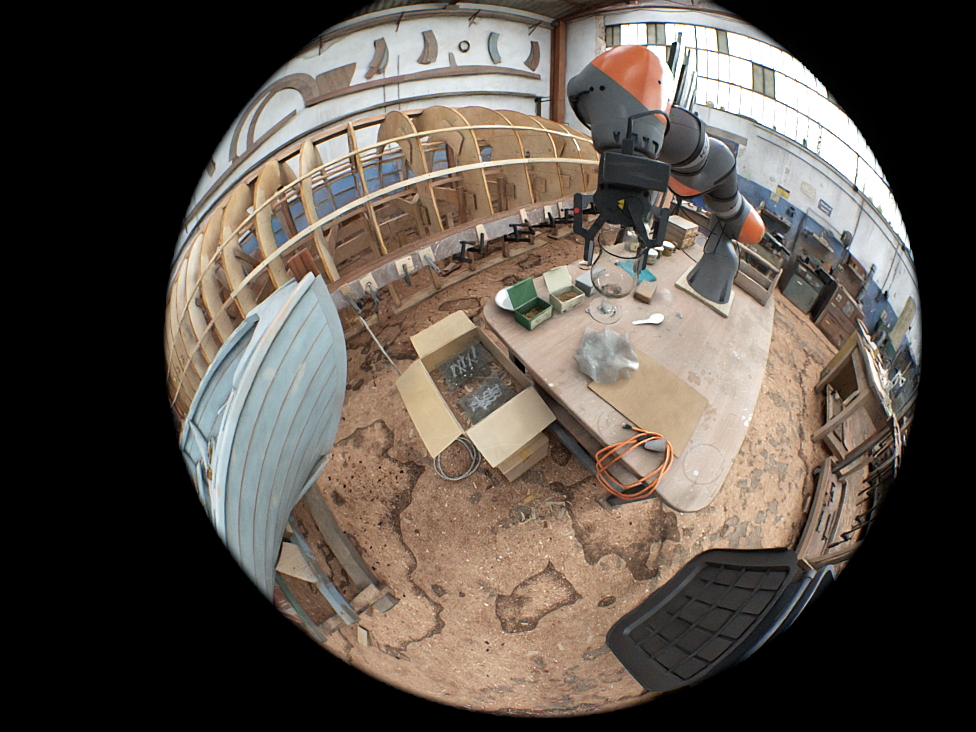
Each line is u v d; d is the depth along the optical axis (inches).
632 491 27.61
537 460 43.20
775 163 64.48
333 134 37.53
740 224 21.48
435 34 45.87
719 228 27.01
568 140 76.02
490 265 92.37
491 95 123.24
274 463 11.98
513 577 27.54
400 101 83.79
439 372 31.50
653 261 39.47
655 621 13.20
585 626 18.93
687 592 16.14
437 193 82.04
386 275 48.57
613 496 35.51
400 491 37.09
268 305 14.92
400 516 33.33
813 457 32.23
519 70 110.39
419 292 80.56
